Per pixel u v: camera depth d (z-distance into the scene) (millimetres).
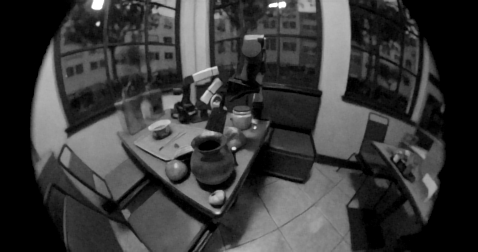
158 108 894
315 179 1100
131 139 570
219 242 612
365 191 761
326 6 520
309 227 649
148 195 892
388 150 362
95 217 145
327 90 956
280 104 1194
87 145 438
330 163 1248
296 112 1142
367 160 651
